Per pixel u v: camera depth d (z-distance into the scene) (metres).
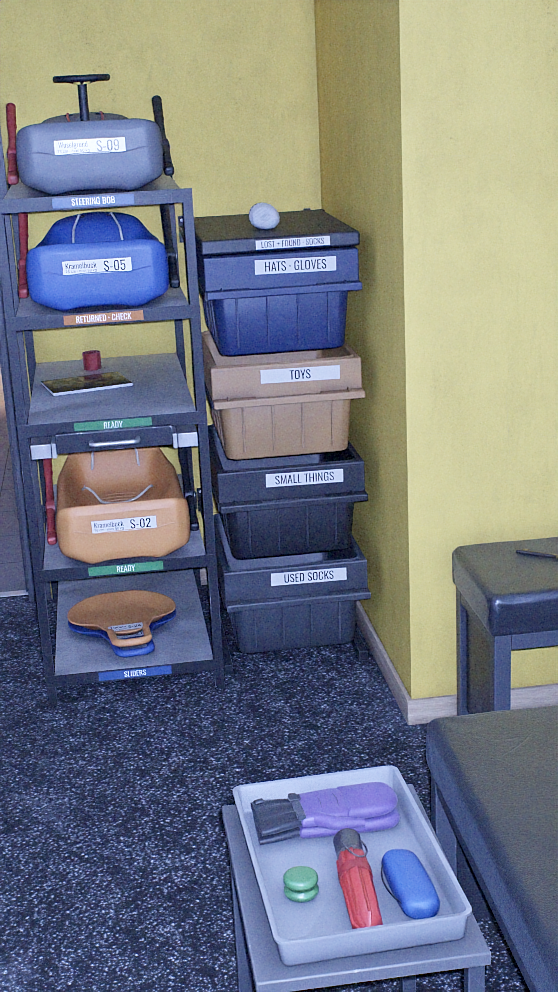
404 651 3.512
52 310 3.427
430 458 3.280
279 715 3.570
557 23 3.007
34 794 3.239
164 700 3.685
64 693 3.756
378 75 3.213
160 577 4.324
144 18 3.930
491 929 2.660
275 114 4.066
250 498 3.587
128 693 3.737
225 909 2.764
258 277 3.409
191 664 3.702
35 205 3.270
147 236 3.853
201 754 3.388
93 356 4.013
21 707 3.685
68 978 2.578
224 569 3.670
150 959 2.621
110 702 3.689
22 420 3.428
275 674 3.809
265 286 3.418
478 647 3.259
